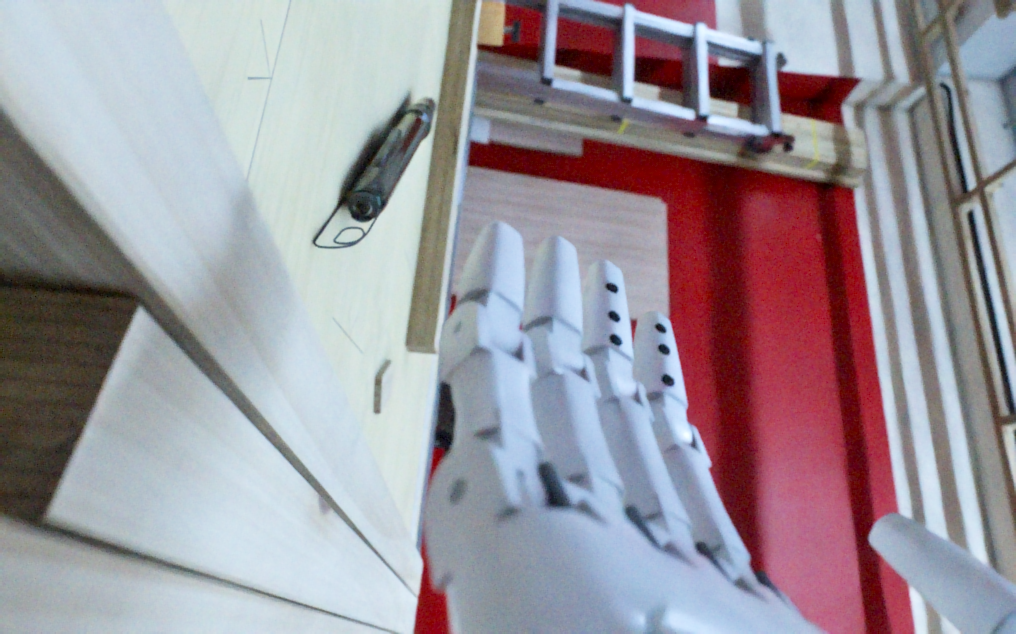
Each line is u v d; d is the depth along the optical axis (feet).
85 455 0.296
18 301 0.327
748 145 8.541
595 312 0.507
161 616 0.359
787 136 8.494
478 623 0.221
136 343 0.329
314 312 0.959
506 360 0.352
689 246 8.812
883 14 9.771
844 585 7.275
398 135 1.244
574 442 0.354
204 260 0.370
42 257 0.308
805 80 9.438
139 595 0.333
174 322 0.362
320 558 0.757
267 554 0.565
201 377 0.406
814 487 7.668
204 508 0.428
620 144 9.394
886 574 7.337
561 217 8.576
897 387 8.179
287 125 0.774
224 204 0.389
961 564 0.406
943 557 0.413
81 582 0.283
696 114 8.195
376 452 1.607
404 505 2.283
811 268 8.763
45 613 0.261
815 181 9.294
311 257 0.919
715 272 8.680
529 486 0.280
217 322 0.395
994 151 8.898
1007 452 7.104
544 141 9.200
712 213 9.022
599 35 9.384
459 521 0.263
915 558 0.424
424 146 1.944
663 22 8.638
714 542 0.397
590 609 0.201
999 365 7.716
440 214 2.047
